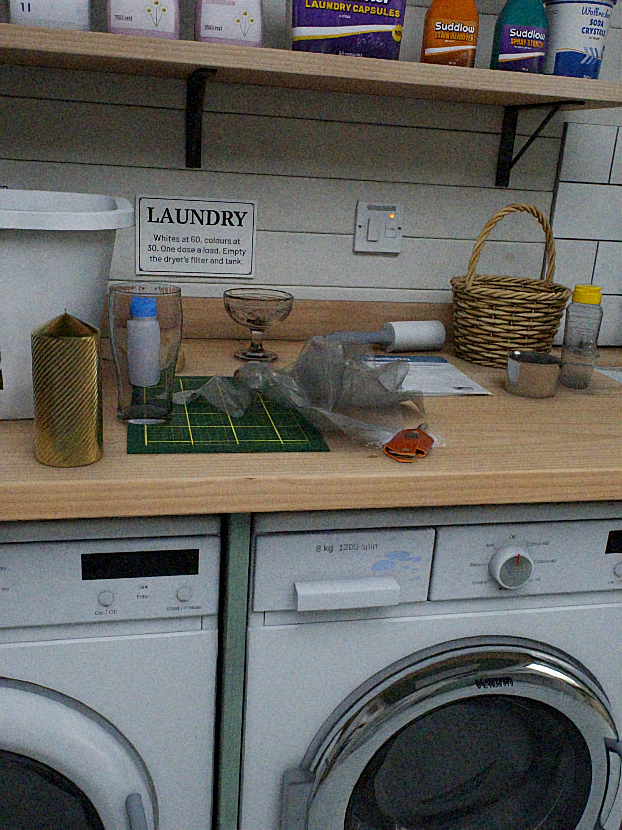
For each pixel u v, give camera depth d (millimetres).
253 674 958
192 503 807
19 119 1239
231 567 879
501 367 1317
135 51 1016
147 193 1313
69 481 775
